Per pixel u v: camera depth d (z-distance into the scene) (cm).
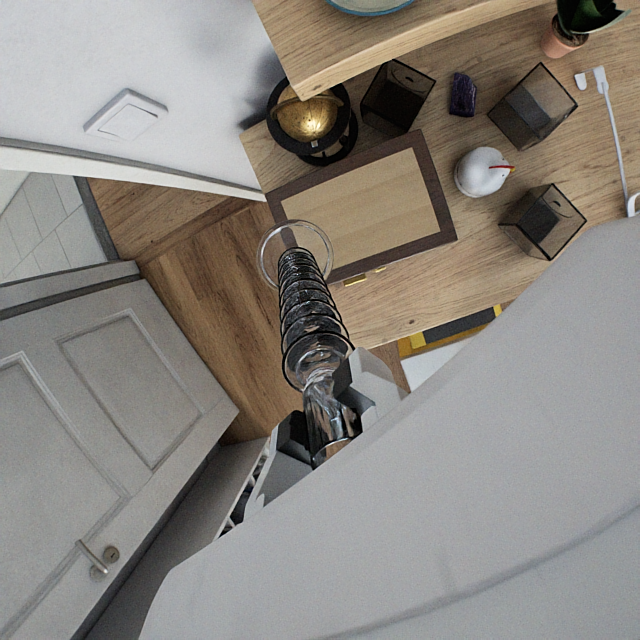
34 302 103.2
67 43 20.2
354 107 45.9
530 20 36.1
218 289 154.8
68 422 92.4
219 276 152.6
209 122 46.1
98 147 37.7
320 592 5.1
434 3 20.0
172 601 9.5
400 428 6.0
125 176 46.8
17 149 27.1
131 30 22.5
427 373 57.1
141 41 24.4
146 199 148.2
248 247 145.4
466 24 21.9
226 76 36.3
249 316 155.7
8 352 84.4
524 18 36.2
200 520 124.2
